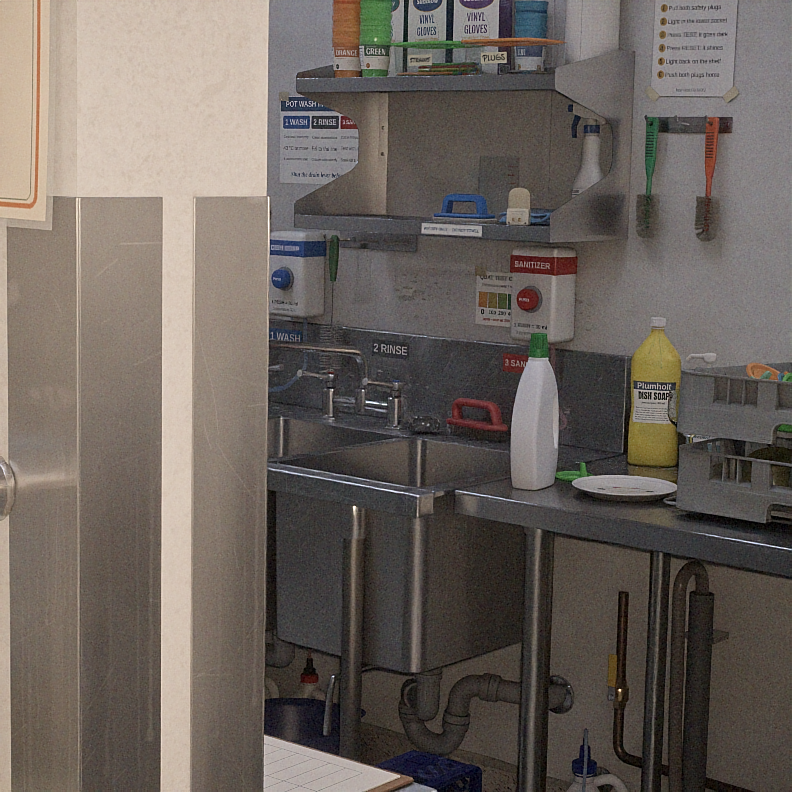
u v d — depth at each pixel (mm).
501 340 3940
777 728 3569
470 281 3982
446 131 3989
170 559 860
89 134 795
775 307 3489
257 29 867
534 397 3259
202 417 864
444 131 3993
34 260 815
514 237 3543
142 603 847
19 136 810
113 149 806
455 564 3387
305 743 3852
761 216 3491
